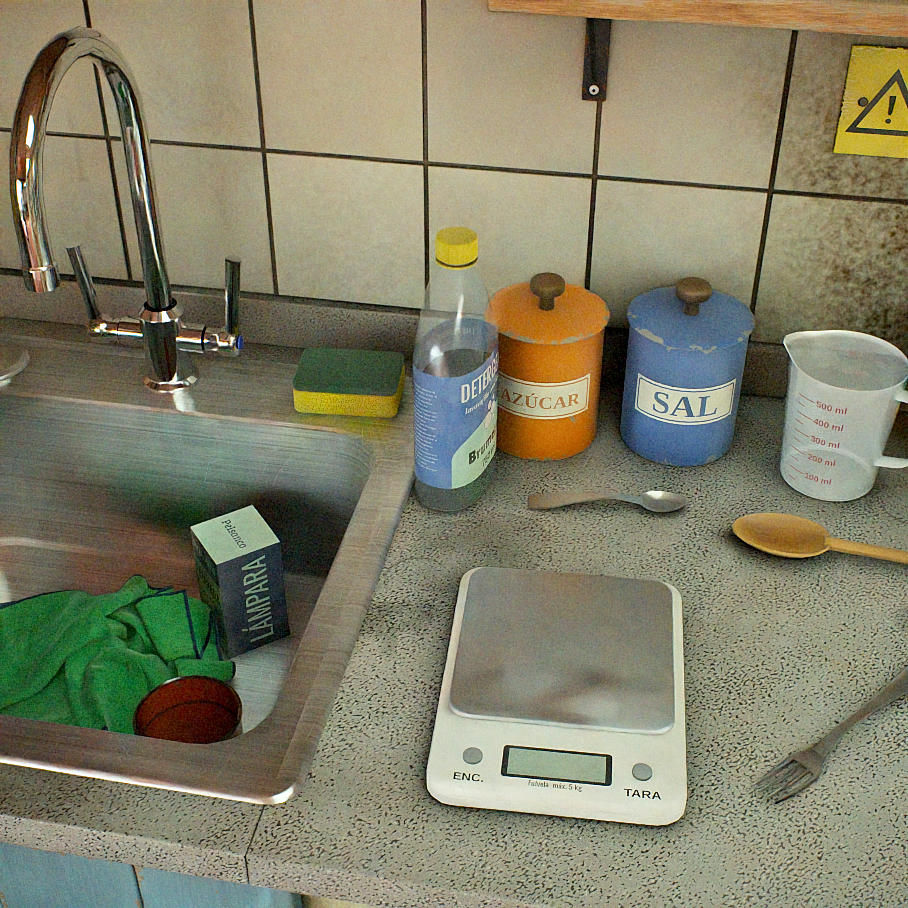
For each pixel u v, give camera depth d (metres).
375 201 1.188
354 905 0.862
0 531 1.307
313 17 1.099
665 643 0.912
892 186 1.087
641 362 1.091
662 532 1.056
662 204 1.136
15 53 1.171
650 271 1.175
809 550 1.025
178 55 1.142
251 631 1.174
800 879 0.789
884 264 1.128
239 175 1.199
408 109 1.130
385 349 1.267
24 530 1.304
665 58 1.062
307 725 0.883
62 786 0.846
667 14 0.912
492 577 0.969
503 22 1.071
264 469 1.207
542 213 1.162
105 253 1.277
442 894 0.786
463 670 0.891
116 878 0.861
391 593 0.996
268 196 1.211
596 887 0.784
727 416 1.112
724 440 1.128
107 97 1.179
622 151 1.114
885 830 0.818
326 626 0.964
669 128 1.095
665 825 0.821
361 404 1.176
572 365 1.081
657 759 0.836
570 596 0.952
